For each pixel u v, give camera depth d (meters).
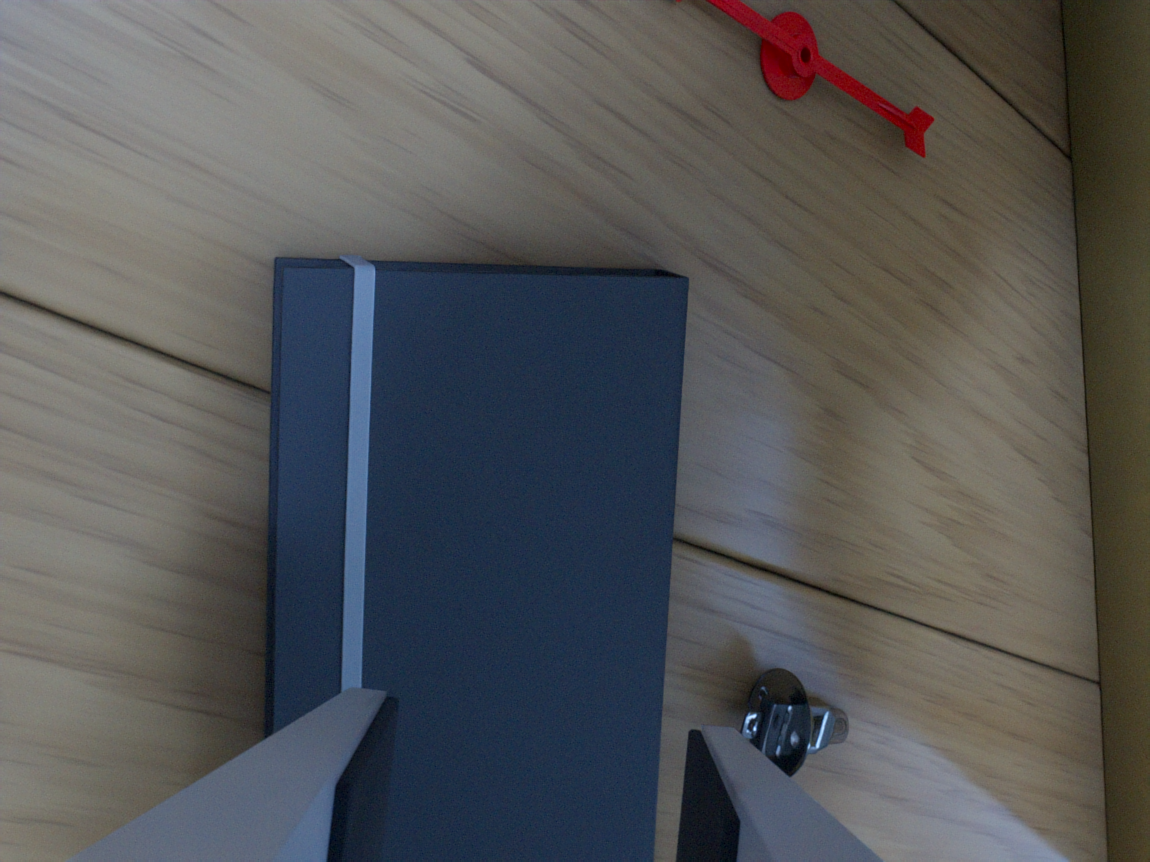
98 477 0.184
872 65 0.286
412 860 0.213
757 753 0.131
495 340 0.213
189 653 0.196
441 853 0.217
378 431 0.200
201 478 0.195
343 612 0.199
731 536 0.273
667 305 0.238
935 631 0.326
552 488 0.224
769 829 0.103
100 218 0.181
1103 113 0.325
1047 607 0.358
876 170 0.291
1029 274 0.335
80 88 0.177
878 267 0.295
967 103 0.310
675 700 0.267
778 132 0.269
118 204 0.182
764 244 0.270
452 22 0.216
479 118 0.221
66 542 0.182
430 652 0.211
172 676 0.195
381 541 0.203
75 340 0.180
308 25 0.199
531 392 0.219
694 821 0.128
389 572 0.204
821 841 0.102
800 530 0.287
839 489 0.294
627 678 0.241
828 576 0.295
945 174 0.307
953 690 0.332
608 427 0.231
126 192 0.183
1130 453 0.345
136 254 0.185
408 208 0.214
